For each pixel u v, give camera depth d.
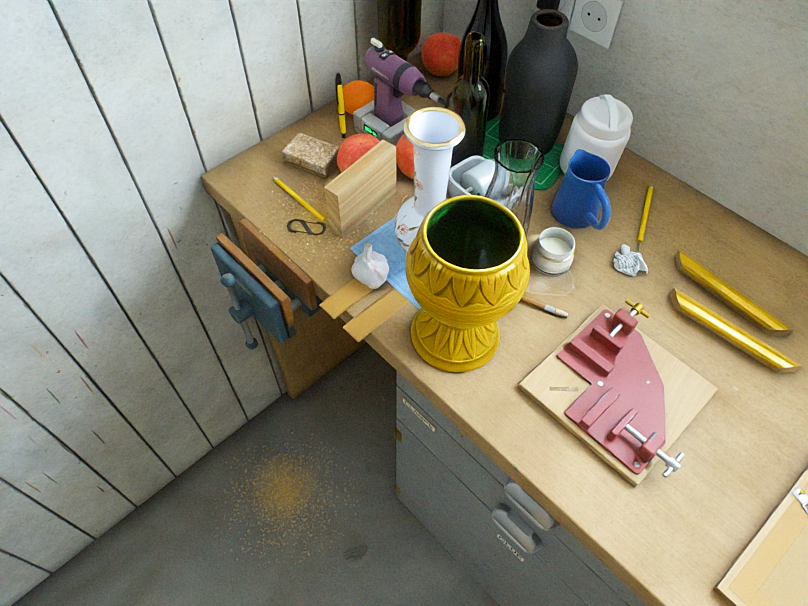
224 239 1.003
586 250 0.997
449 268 0.688
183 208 1.110
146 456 1.518
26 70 0.781
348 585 1.539
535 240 1.008
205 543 1.592
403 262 0.977
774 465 0.794
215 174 1.088
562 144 1.137
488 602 1.519
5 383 1.066
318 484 1.683
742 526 0.750
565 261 0.945
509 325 0.913
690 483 0.780
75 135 0.881
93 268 1.050
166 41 0.891
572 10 1.053
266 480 1.688
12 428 1.143
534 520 0.873
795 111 0.885
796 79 0.859
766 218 1.015
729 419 0.831
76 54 0.815
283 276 1.020
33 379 1.106
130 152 0.962
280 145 1.132
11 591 1.462
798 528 0.736
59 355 1.115
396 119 1.102
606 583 0.887
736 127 0.964
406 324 0.912
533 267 0.976
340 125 1.119
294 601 1.516
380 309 0.927
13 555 1.392
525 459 0.796
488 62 1.060
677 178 1.094
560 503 0.764
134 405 1.360
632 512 0.759
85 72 0.837
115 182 0.976
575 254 0.992
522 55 0.976
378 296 0.941
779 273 0.974
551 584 1.066
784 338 0.905
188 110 0.990
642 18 0.975
